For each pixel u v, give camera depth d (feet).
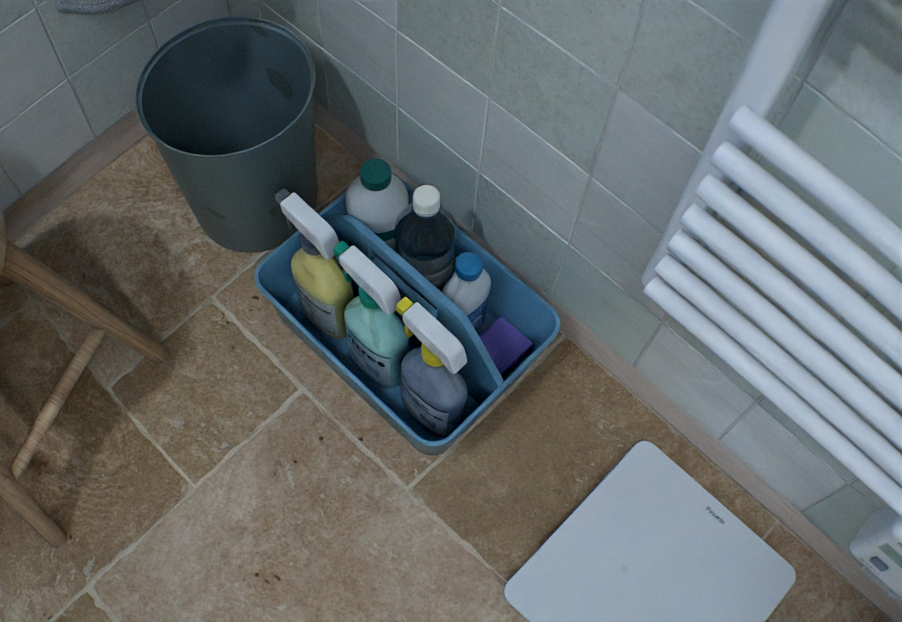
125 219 4.384
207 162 3.499
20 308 4.146
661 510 3.806
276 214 4.051
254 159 3.552
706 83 2.352
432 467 3.929
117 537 3.701
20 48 3.452
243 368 4.076
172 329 4.144
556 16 2.622
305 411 4.005
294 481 3.864
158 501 3.784
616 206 3.113
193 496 3.806
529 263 3.918
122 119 4.372
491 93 3.190
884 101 1.925
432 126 3.695
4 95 3.560
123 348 4.085
